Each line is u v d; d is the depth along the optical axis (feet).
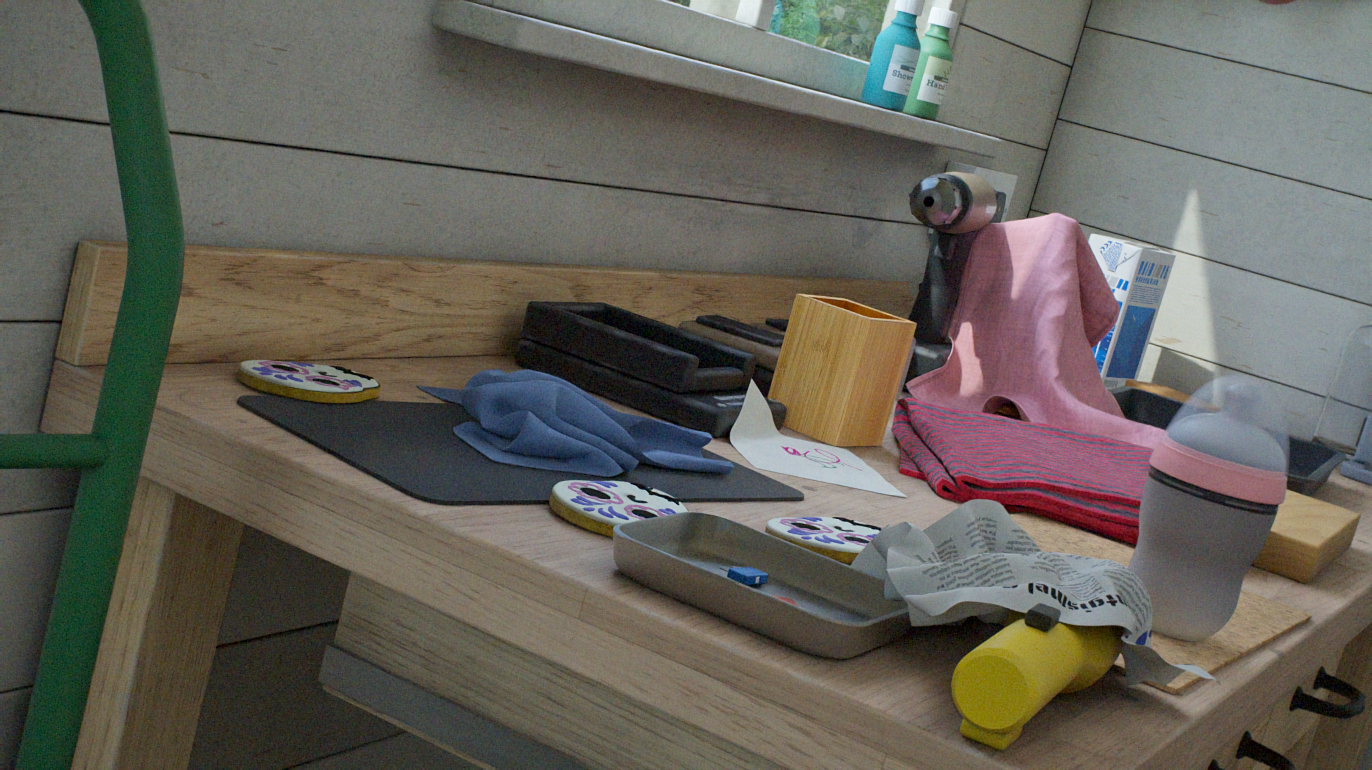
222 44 3.695
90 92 3.448
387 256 4.310
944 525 3.427
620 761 3.425
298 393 3.698
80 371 3.533
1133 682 3.255
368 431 3.603
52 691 2.854
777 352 5.030
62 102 3.400
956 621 3.342
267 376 3.705
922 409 5.058
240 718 4.428
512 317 4.761
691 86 4.828
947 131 6.386
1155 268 7.273
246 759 4.499
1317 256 7.521
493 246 4.711
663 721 3.380
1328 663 5.360
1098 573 3.079
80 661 2.855
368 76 4.099
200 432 3.395
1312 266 7.532
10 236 3.394
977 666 2.711
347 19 3.984
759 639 2.975
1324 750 7.243
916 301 6.133
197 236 3.803
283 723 4.582
